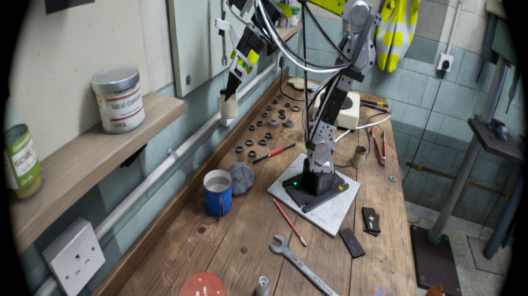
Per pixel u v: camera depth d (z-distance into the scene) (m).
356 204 0.764
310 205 0.718
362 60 0.576
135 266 0.539
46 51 0.281
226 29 0.544
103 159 0.315
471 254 1.721
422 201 1.967
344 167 0.909
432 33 1.488
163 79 0.551
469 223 1.857
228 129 0.942
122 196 0.493
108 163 0.322
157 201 0.611
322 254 0.620
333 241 0.652
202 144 0.776
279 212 0.719
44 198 0.250
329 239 0.657
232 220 0.686
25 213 0.229
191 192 0.729
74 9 0.308
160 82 0.544
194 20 0.587
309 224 0.692
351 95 1.252
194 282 0.537
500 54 1.103
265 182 0.816
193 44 0.603
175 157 0.617
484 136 1.134
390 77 1.707
